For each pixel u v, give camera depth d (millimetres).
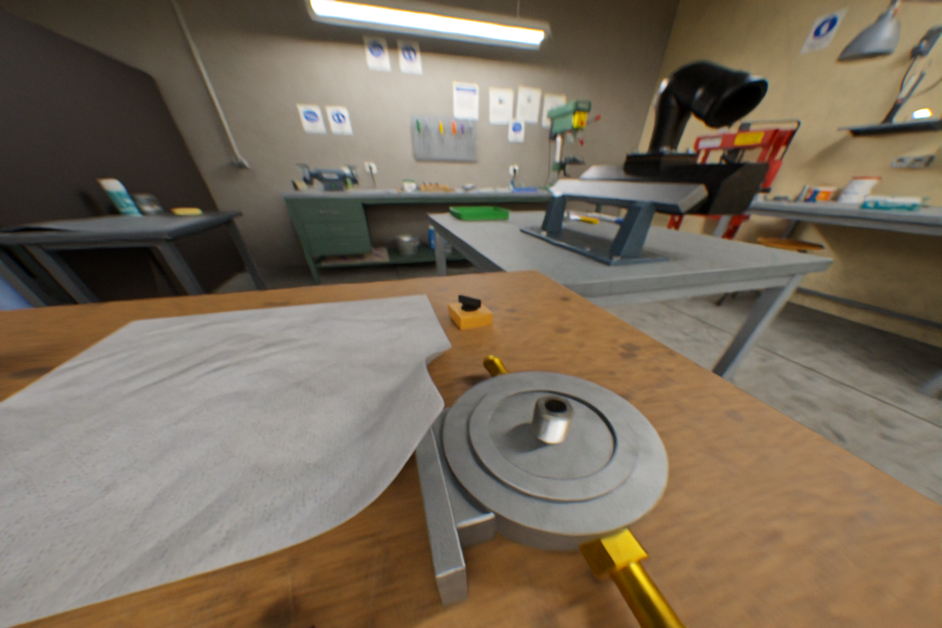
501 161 3053
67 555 110
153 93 2029
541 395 157
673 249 779
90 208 1429
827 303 2125
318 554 112
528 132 2967
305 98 2379
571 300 343
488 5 2361
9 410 175
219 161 2455
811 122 2038
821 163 2029
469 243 821
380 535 118
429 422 114
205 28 2041
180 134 2242
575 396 154
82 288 1223
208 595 101
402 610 98
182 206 2107
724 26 2405
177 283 1914
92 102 1548
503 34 2177
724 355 927
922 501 133
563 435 128
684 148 2883
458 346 248
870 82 1776
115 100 1698
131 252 1612
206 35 2059
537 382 164
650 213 624
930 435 1121
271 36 2143
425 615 97
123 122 1726
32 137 1237
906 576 107
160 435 160
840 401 1288
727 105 628
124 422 168
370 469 131
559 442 129
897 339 1794
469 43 2460
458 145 2850
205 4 1983
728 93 553
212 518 122
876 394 1332
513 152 3035
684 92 624
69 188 1348
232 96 2262
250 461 146
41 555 110
